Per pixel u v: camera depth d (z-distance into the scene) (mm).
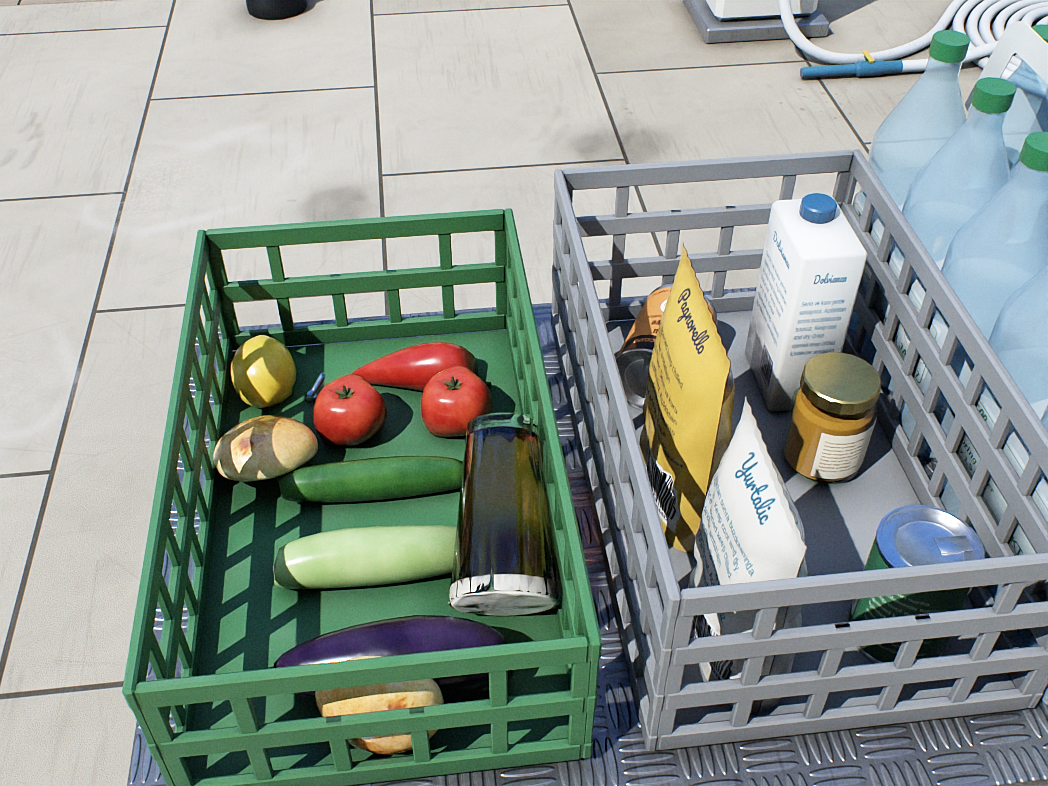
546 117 1881
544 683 842
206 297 1012
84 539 1205
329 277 1080
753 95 1936
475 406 1004
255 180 1737
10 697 1061
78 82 1978
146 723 697
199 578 888
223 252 1596
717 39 2078
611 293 1136
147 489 1258
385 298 1516
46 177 1745
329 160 1781
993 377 831
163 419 1342
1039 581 796
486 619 885
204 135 1840
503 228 1063
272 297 1086
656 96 1934
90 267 1570
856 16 2171
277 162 1777
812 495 981
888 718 807
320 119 1878
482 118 1879
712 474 870
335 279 1080
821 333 992
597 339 863
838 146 1808
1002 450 839
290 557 882
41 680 1075
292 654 805
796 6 2073
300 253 1594
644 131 1846
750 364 1101
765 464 750
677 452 876
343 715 728
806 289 954
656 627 723
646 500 729
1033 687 804
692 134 1838
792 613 741
